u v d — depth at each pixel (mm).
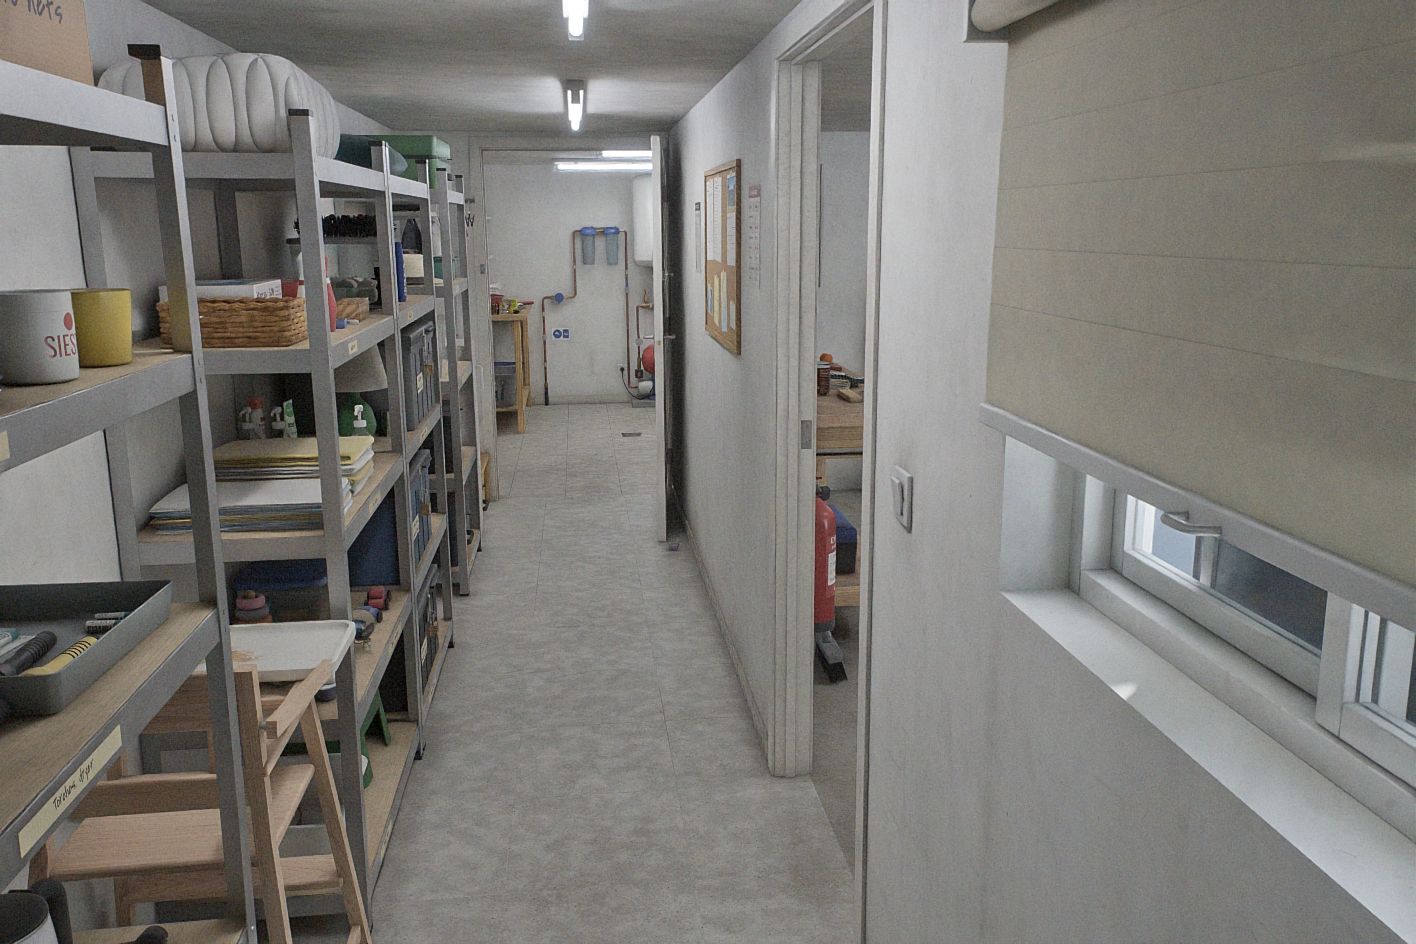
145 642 1455
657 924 2617
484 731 3610
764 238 3203
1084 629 1329
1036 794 1368
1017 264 1330
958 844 1665
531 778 3303
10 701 1231
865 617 2131
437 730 3621
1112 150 1097
